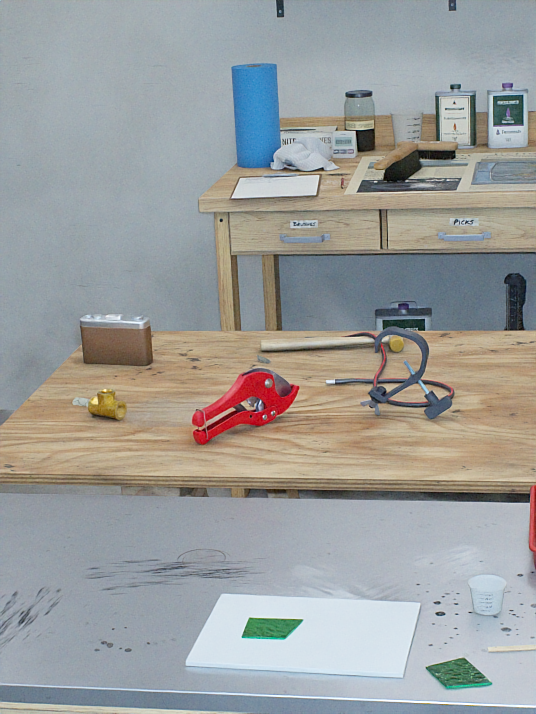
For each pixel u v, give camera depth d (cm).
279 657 168.2
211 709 163.3
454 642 170.7
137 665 169.4
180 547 199.4
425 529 200.9
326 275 479.1
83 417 245.5
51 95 477.4
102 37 469.3
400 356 268.3
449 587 184.0
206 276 486.0
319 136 447.6
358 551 195.3
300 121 462.9
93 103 475.9
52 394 257.8
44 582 191.3
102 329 270.8
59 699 166.2
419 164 417.5
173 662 169.6
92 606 184.1
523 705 157.0
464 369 259.3
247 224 398.9
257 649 170.2
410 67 455.9
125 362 271.3
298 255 478.8
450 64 453.6
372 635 172.0
